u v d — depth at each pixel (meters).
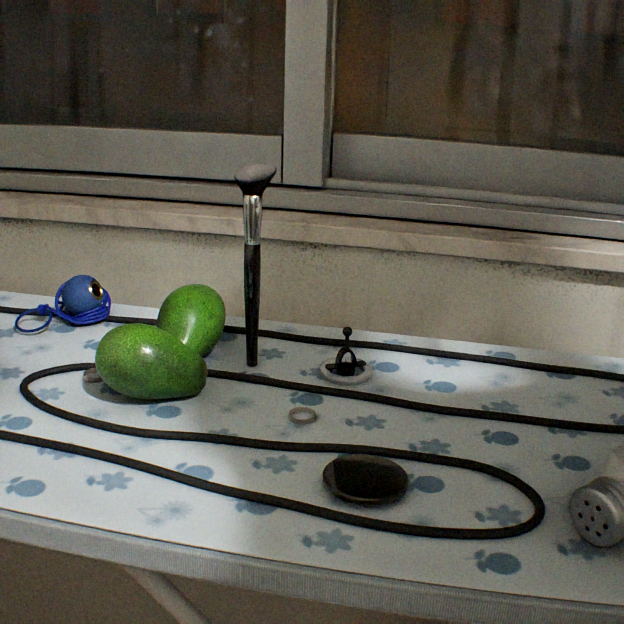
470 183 0.838
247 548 0.476
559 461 0.572
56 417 0.610
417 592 0.454
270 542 0.482
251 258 0.664
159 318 0.694
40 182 0.878
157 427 0.603
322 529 0.495
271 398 0.651
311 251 0.810
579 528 0.487
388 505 0.521
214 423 0.612
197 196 0.846
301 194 0.822
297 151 0.821
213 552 0.476
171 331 0.677
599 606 0.435
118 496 0.519
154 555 0.484
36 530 0.498
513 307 0.787
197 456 0.568
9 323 0.773
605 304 0.766
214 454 0.572
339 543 0.483
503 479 0.548
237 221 0.802
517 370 0.709
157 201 0.853
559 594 0.441
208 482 0.529
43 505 0.505
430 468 0.562
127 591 1.031
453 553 0.476
